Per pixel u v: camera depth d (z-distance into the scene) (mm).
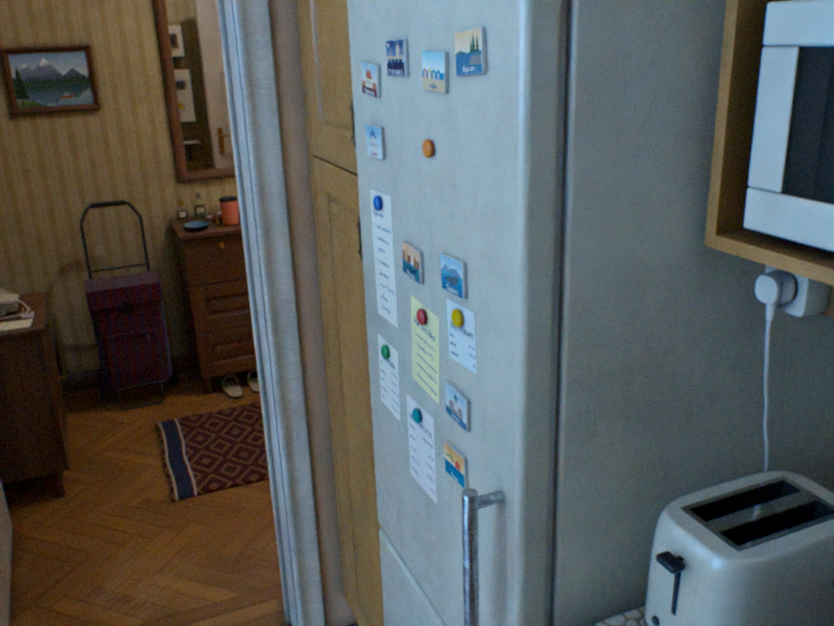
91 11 3624
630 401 1068
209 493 3135
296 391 2091
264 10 1776
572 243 953
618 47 897
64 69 3644
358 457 1952
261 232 1925
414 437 1384
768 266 999
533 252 935
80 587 2622
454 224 1088
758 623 972
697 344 1085
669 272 1026
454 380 1177
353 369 1865
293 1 1809
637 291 1015
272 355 2035
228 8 1785
